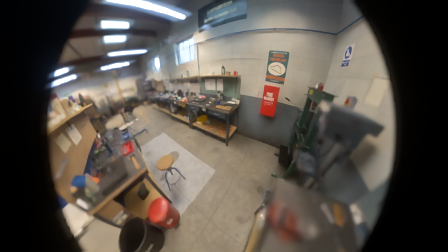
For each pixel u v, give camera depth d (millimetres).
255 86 1940
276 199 549
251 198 1321
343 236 236
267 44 1406
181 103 2736
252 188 1460
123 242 462
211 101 2493
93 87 3218
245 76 1965
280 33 1187
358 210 250
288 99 1520
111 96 4386
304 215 420
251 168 1805
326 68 994
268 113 1916
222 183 1565
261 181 1552
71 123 467
